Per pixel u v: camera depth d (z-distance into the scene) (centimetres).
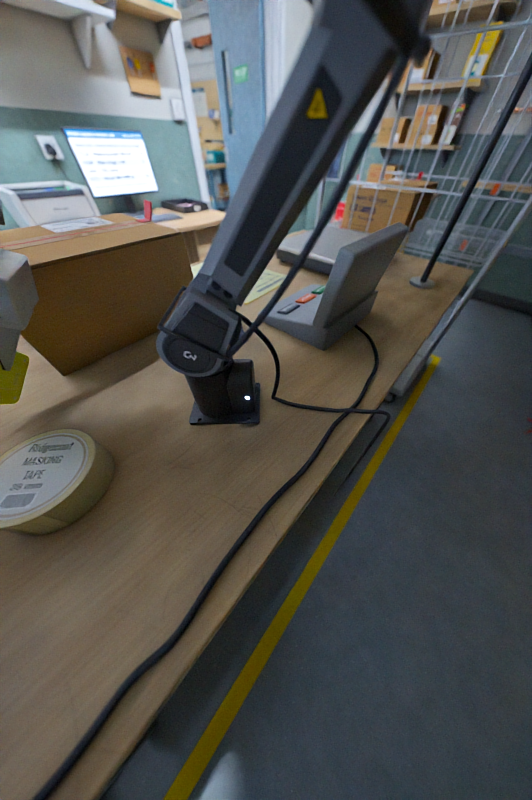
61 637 17.5
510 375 170.3
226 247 15.9
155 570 20.4
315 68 10.4
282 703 68.3
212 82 294.2
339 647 76.2
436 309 54.6
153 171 171.8
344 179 12.0
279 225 15.0
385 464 120.3
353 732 65.2
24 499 20.4
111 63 133.1
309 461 27.0
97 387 35.0
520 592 86.9
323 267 64.3
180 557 21.1
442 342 196.9
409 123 203.5
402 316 51.9
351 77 10.6
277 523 23.1
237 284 17.9
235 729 65.1
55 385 35.0
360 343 44.4
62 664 16.6
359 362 40.6
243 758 62.1
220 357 20.8
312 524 100.5
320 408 32.5
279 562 91.1
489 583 88.4
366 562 91.9
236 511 23.8
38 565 20.4
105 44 128.4
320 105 11.2
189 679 70.9
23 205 109.6
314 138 12.1
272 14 182.9
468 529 100.8
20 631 17.7
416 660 74.7
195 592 19.5
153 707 15.5
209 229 164.3
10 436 29.0
